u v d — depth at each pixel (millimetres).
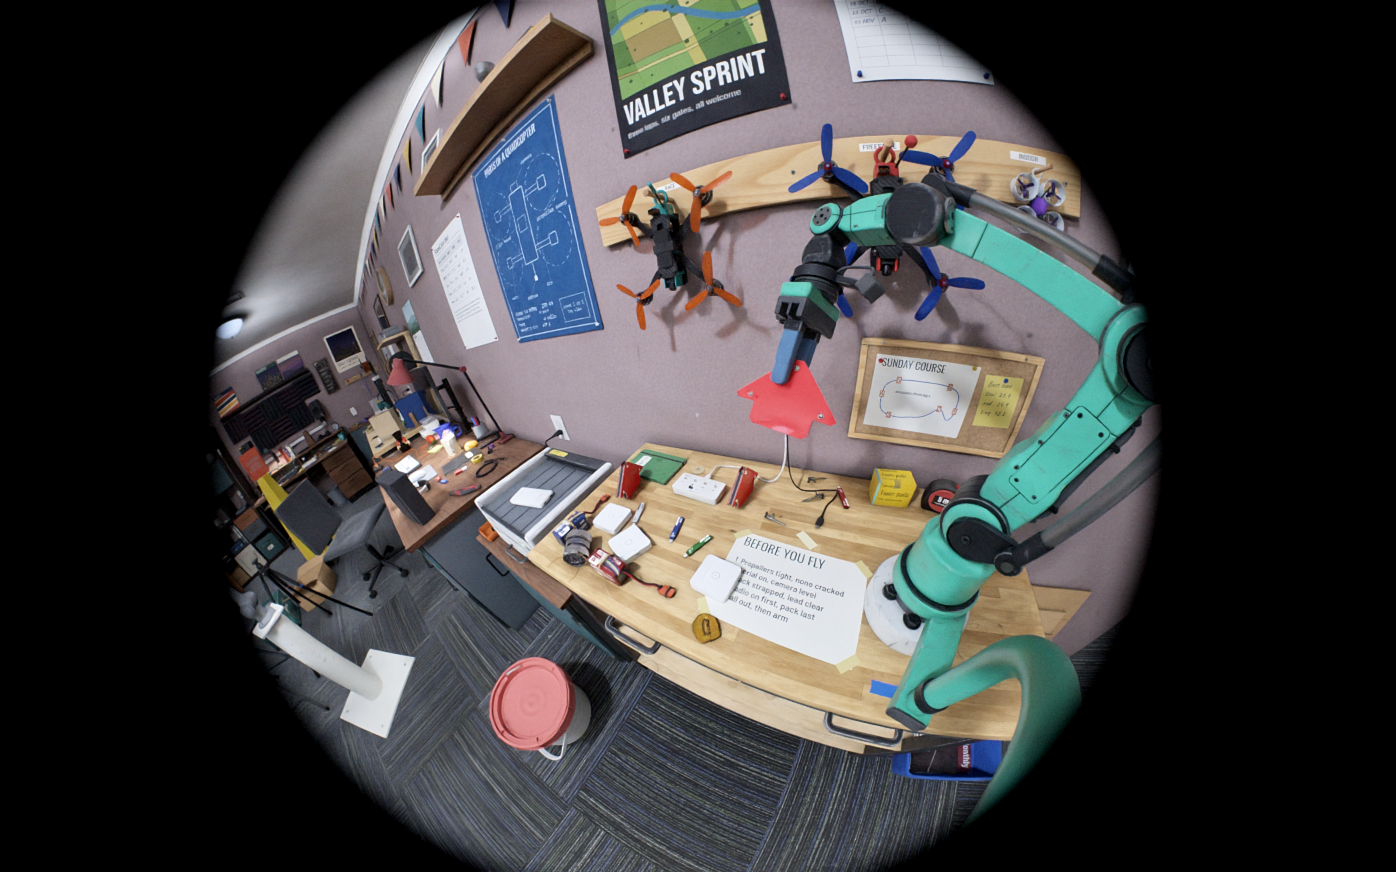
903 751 338
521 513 737
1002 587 275
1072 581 353
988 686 94
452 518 852
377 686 737
